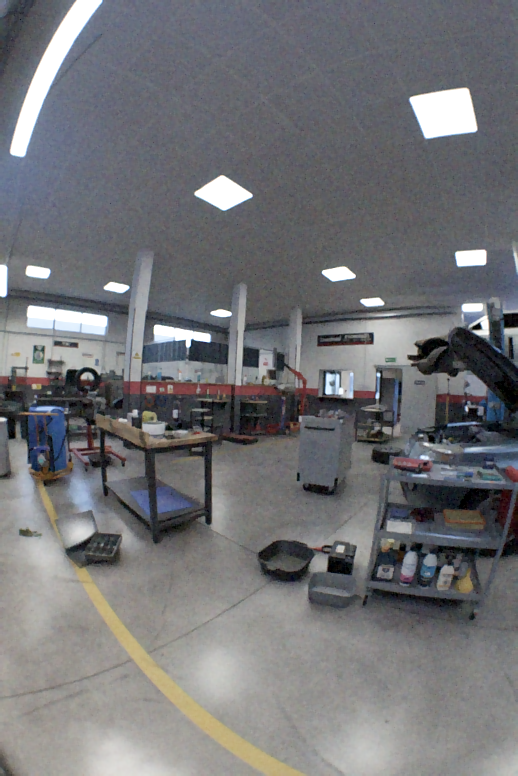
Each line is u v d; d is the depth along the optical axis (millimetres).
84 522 1791
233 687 797
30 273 5304
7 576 1059
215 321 11992
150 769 282
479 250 4040
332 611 1358
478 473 1335
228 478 3867
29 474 2836
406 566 1352
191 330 12096
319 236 4590
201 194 3395
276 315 10643
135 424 2262
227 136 2305
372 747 434
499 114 1276
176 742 449
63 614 983
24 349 6726
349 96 1663
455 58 885
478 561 1641
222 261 5832
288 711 673
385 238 4372
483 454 1764
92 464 3636
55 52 334
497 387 2534
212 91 1654
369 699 699
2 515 1720
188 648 1008
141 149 2340
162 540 2065
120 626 1049
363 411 6891
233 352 7195
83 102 1406
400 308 8461
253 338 12445
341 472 3486
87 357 8516
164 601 1344
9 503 1973
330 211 3771
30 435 2721
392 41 935
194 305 9448
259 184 3212
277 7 750
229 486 3547
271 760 415
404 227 3909
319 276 6509
